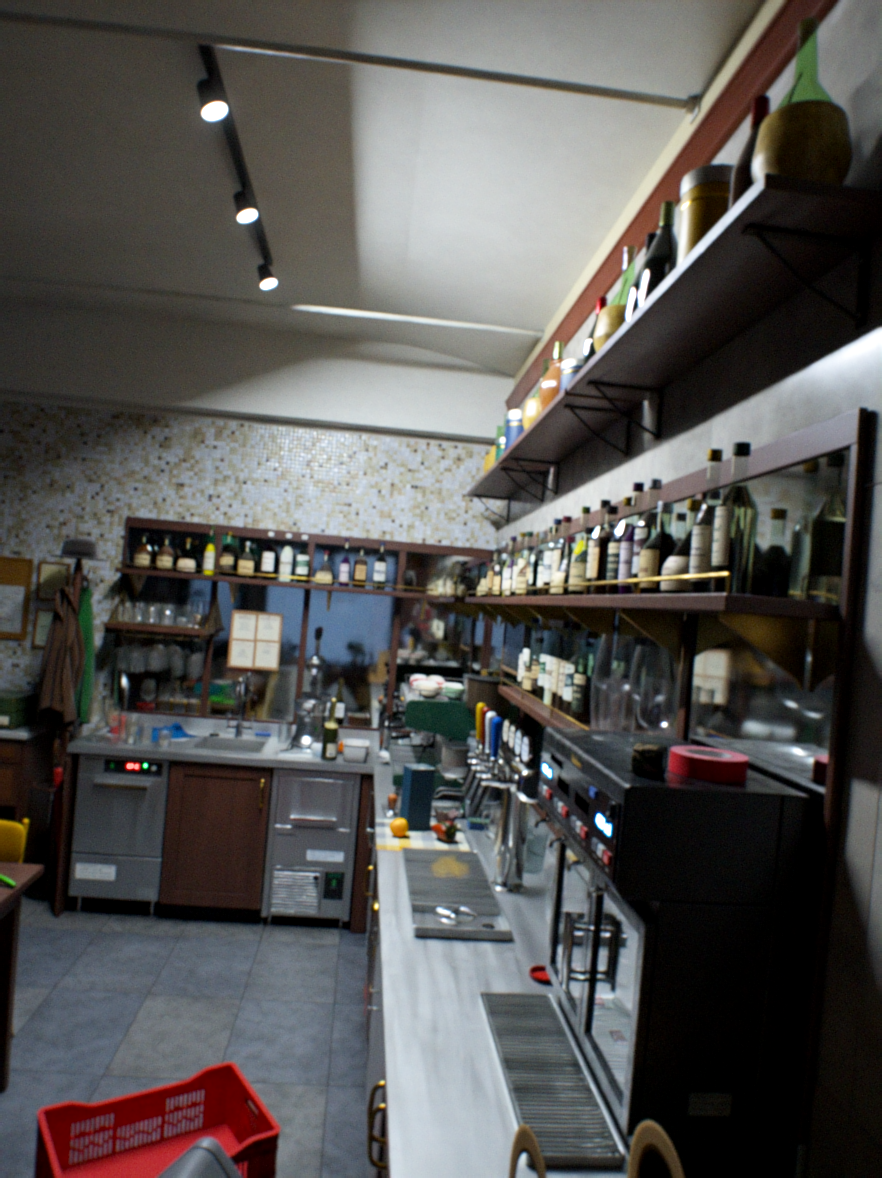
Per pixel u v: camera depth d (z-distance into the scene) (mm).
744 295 1523
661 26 1900
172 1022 3184
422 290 3880
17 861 2944
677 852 1244
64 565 4682
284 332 4690
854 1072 1132
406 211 3111
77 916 4100
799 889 1261
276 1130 2279
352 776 4230
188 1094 2508
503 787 2347
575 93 2083
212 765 4152
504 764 2531
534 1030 1650
